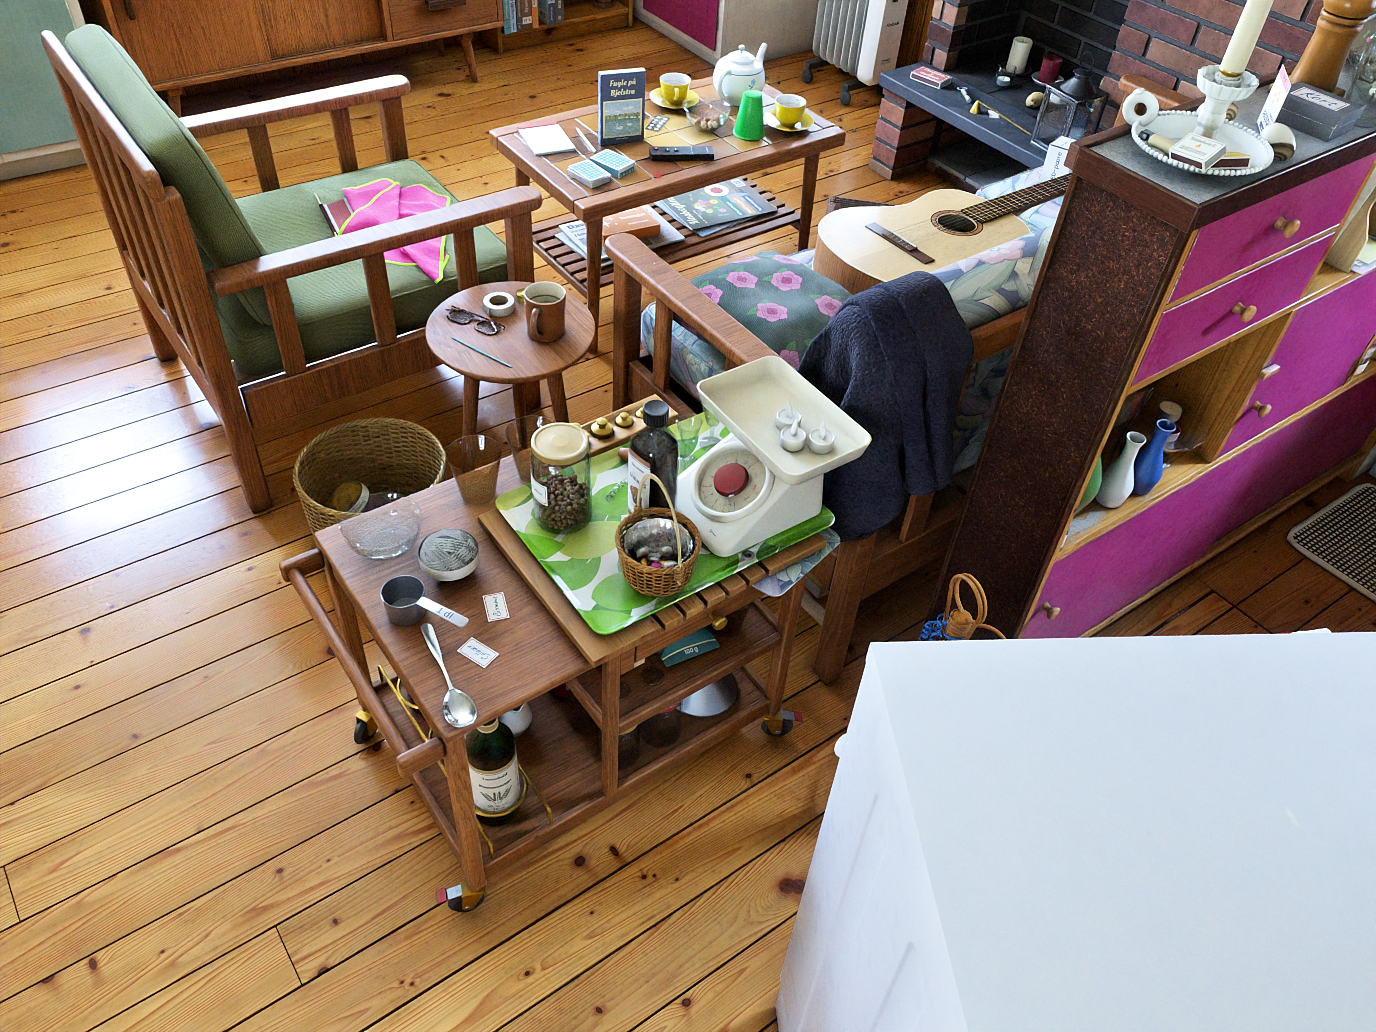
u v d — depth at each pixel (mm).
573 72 4137
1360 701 1070
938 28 3470
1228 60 1324
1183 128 1454
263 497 2363
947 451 1707
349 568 1597
